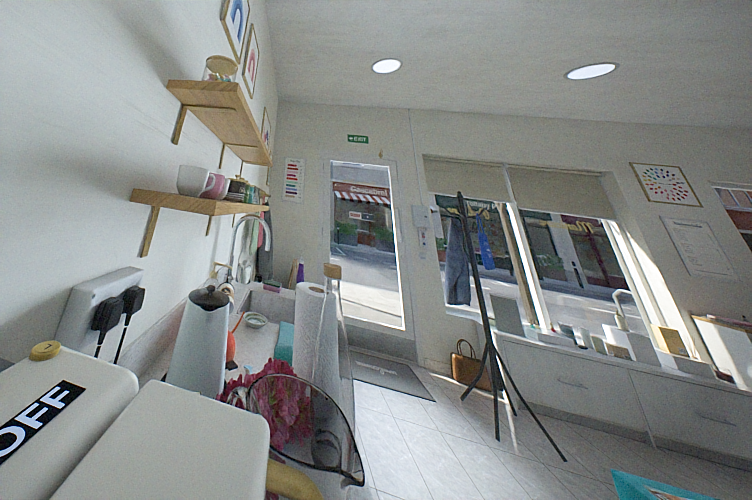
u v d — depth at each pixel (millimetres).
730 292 2263
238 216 1528
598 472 1526
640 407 1880
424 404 1883
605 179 2858
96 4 390
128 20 463
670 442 1819
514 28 1916
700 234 2451
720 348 2076
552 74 2360
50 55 324
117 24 436
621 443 1795
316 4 1976
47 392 161
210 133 941
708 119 2685
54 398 158
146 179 551
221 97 608
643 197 2656
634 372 1957
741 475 1672
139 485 119
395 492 1235
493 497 1283
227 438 149
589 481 1456
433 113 3421
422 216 2866
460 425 1731
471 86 2747
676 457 1742
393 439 1537
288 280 2790
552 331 2278
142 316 569
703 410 1827
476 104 3105
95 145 405
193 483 123
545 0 1661
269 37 2428
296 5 2015
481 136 3190
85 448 140
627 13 1664
